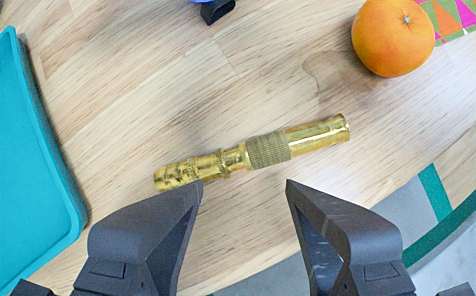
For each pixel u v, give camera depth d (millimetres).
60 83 218
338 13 181
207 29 196
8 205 221
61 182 177
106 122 206
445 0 162
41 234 211
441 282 159
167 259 103
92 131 208
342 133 158
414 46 127
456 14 160
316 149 166
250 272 181
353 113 176
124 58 207
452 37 161
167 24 202
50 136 205
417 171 166
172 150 195
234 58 192
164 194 111
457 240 160
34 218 213
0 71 235
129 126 202
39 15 232
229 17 194
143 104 201
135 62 205
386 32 130
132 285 63
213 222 187
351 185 174
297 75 184
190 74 196
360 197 172
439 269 161
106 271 65
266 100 186
